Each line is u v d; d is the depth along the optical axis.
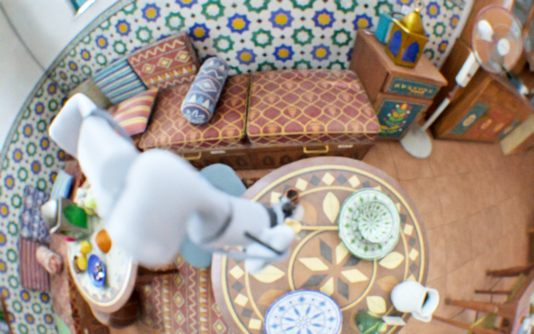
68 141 0.186
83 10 0.411
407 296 0.315
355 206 0.537
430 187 1.026
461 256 0.733
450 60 0.740
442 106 0.800
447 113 0.946
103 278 0.486
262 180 0.627
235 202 0.222
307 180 0.609
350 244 0.485
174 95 1.070
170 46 0.844
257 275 0.496
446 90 0.896
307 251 0.512
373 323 0.369
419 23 0.405
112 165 0.138
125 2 0.536
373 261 0.466
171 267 1.010
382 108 0.870
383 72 0.691
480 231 0.749
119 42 0.787
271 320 0.413
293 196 0.591
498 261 0.524
